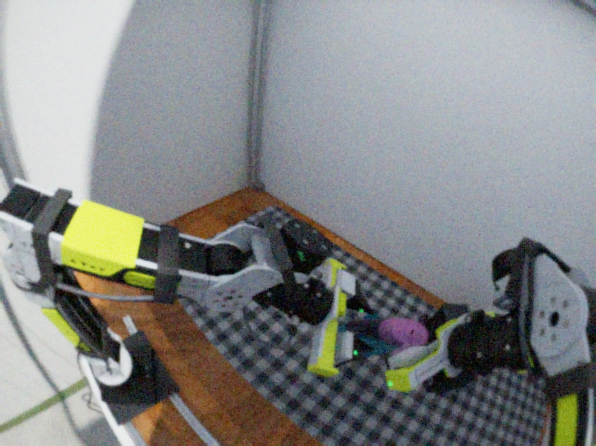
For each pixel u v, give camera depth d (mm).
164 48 529
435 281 677
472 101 421
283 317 606
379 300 673
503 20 268
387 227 735
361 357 526
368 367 503
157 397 362
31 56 238
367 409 415
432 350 214
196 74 657
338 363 284
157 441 295
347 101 651
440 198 579
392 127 595
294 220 291
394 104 562
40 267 136
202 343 515
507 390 389
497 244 497
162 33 495
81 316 230
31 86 281
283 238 259
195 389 418
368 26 498
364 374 488
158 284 199
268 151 971
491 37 313
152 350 443
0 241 383
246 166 1041
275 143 925
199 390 419
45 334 604
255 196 1048
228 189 1026
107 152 559
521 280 138
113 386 305
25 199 133
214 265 250
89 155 516
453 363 195
